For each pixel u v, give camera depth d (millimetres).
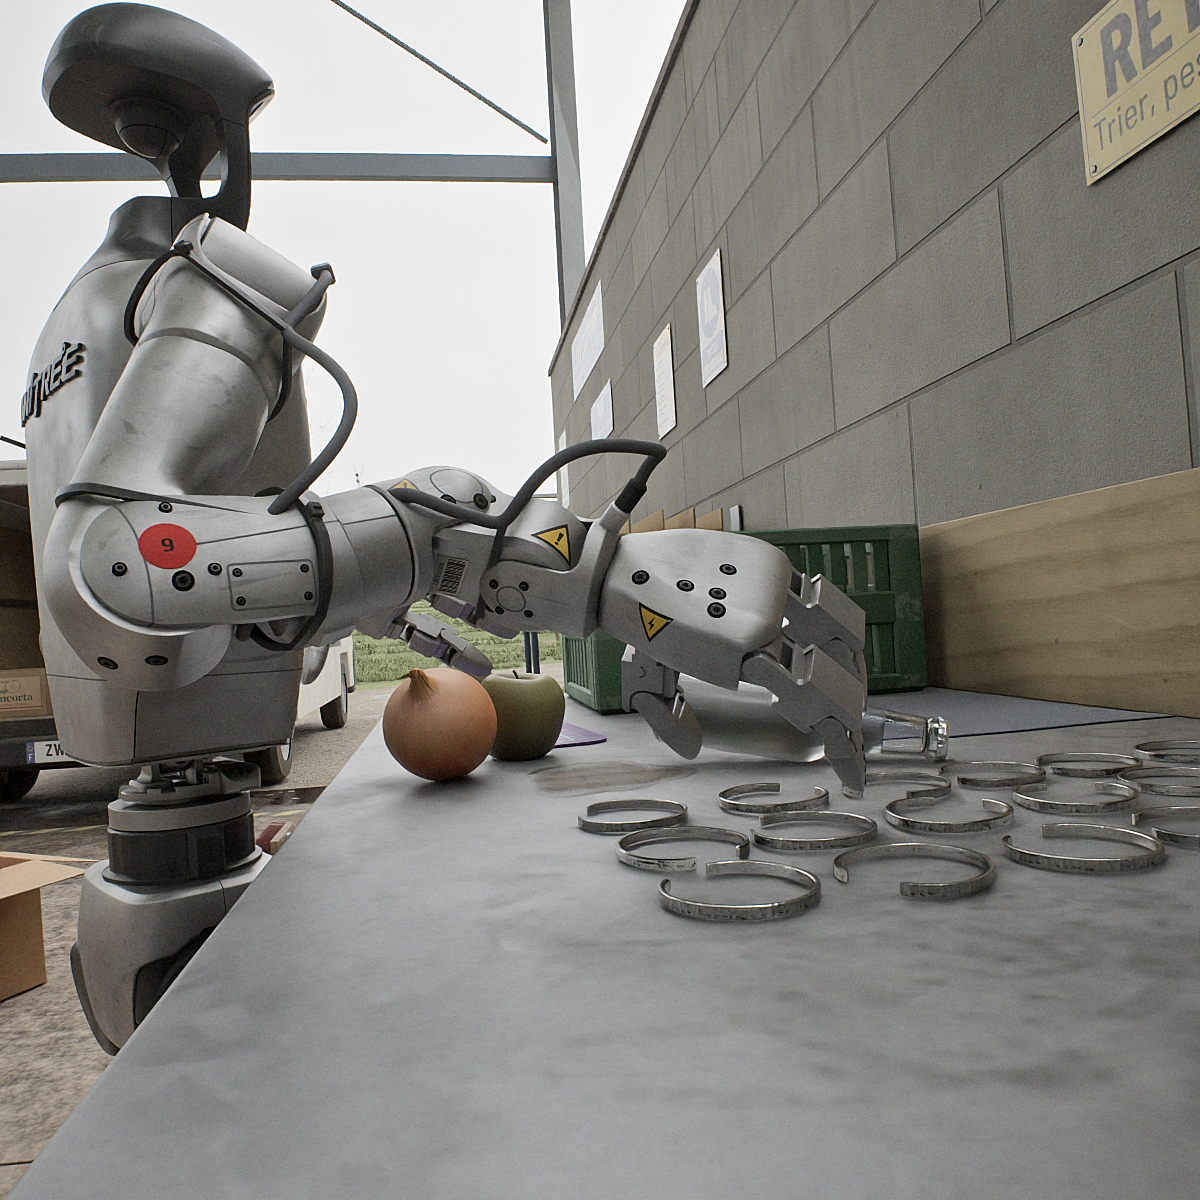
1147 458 842
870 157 1346
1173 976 238
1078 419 934
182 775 590
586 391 4132
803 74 1565
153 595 331
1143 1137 168
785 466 1767
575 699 1228
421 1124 190
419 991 263
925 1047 211
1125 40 819
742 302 1960
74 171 4987
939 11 1133
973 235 1099
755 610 401
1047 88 942
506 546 418
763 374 1858
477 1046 226
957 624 1042
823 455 1586
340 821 511
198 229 425
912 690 1061
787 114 1648
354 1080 211
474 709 608
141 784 545
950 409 1176
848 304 1453
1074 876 332
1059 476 970
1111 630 792
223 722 521
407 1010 250
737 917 307
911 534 1061
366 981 272
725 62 1971
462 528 421
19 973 2292
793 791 524
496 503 442
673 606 402
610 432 3595
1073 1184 156
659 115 2564
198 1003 260
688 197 2323
